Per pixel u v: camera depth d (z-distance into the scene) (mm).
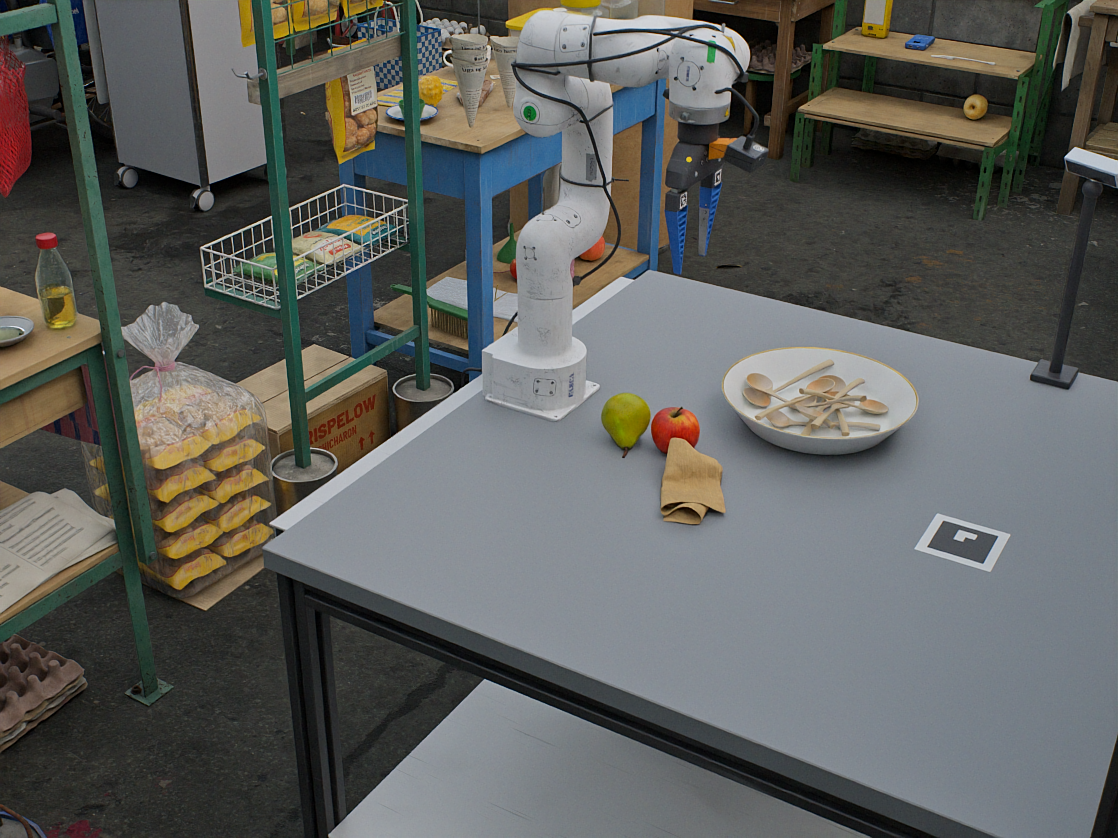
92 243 2146
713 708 1512
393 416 3516
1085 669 1574
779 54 5068
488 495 1879
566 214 2007
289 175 5051
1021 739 1474
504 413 2075
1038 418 2077
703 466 1898
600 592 1692
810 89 5042
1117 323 4029
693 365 2216
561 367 2042
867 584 1711
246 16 2581
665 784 2076
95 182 2111
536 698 1633
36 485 3219
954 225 4684
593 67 1804
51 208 4744
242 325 3965
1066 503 1874
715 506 1837
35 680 2495
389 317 3551
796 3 4955
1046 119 5112
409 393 3299
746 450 1988
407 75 2942
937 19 5202
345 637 2746
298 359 2876
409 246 3138
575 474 1927
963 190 4978
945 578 1723
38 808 2342
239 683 2624
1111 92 4883
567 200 2049
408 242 3140
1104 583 1717
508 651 1609
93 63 4801
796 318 2371
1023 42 5069
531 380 2049
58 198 4827
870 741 1469
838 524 1825
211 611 2814
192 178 4697
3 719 2448
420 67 5852
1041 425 2058
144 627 2525
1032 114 4823
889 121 4791
